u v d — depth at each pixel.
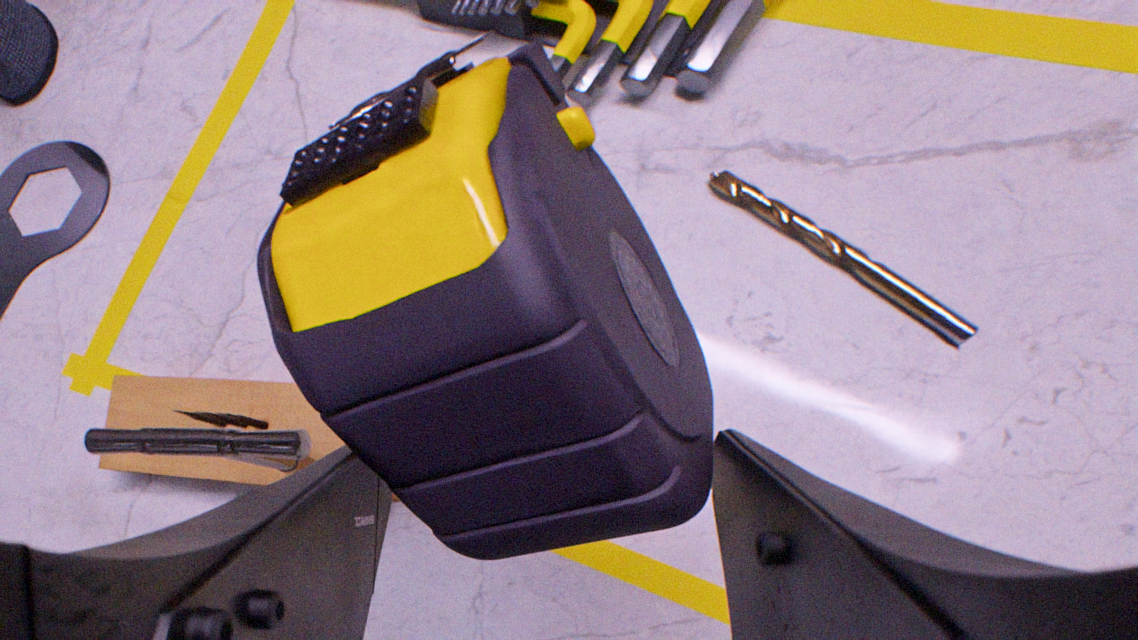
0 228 0.403
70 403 0.412
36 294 0.407
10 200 0.398
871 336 0.283
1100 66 0.238
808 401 0.297
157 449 0.251
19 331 0.415
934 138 0.258
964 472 0.282
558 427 0.097
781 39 0.267
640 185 0.299
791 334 0.293
